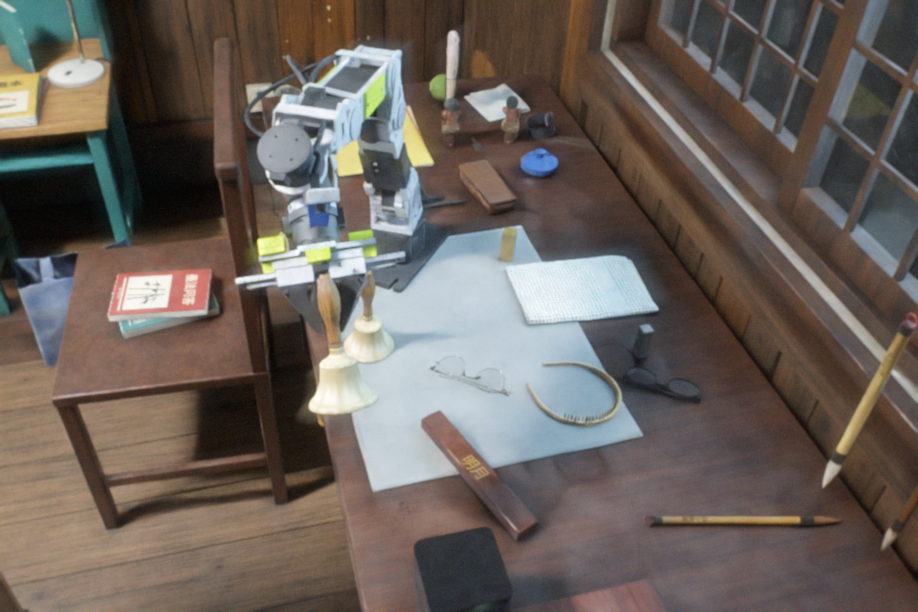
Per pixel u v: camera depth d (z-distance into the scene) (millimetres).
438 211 1730
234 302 1965
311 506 2111
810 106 1314
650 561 1137
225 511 2091
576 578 1114
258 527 2060
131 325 1863
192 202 3073
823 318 1262
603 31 1911
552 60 2208
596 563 1131
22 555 1981
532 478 1233
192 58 2805
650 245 1668
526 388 1364
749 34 1529
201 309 1884
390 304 1505
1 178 2904
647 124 1699
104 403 2341
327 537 2046
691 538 1166
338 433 1283
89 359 1812
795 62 1415
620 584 1109
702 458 1272
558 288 1538
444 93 2045
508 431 1295
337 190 967
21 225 2934
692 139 1640
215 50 1783
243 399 2370
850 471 1278
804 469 1263
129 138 2904
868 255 1239
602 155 1989
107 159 2372
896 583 1125
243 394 2384
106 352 1829
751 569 1133
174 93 2866
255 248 2120
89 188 3012
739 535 1172
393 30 2922
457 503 1196
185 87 2862
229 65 1727
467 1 2880
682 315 1515
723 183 1531
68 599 1903
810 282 1325
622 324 1491
